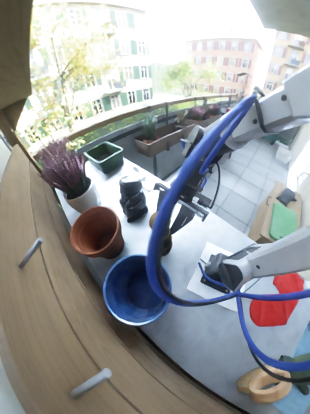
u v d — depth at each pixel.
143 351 0.185
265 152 2.358
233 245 0.371
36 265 0.145
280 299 0.087
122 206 0.416
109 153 0.725
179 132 1.005
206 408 0.088
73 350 0.085
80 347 0.096
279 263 0.112
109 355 0.118
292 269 0.095
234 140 0.150
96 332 0.144
